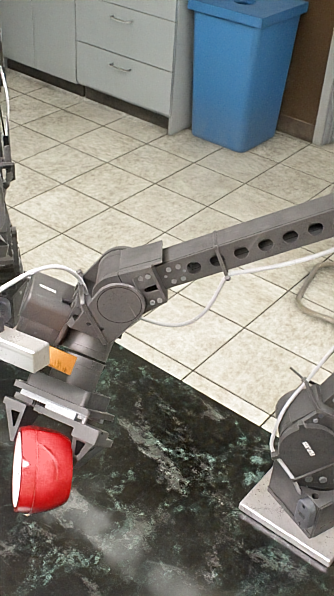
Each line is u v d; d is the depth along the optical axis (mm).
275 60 3805
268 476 1082
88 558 973
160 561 976
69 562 967
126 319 807
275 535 1018
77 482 1071
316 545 992
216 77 3842
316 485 984
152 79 3999
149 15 3820
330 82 3913
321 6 3770
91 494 1056
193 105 4033
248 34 3597
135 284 793
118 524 1018
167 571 964
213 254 786
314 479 965
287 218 772
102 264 824
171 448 1134
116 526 1015
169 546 995
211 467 1108
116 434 1150
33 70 4667
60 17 4222
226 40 3694
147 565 970
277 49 3770
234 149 3996
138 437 1148
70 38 4247
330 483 981
